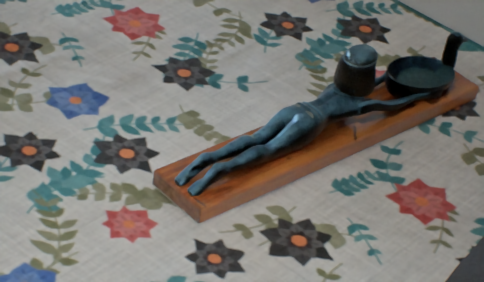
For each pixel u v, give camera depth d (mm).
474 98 1148
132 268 908
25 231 921
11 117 1024
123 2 1189
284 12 1220
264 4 1226
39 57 1097
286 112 1016
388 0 1269
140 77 1096
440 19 1247
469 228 1003
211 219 963
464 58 1205
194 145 1032
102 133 1026
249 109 1084
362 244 968
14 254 900
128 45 1133
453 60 1136
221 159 983
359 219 991
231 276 917
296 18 1214
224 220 965
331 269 940
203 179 959
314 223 978
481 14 1215
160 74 1105
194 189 957
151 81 1094
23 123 1020
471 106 1141
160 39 1149
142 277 902
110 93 1071
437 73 1140
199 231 950
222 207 965
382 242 973
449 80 1126
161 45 1141
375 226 987
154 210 961
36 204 946
